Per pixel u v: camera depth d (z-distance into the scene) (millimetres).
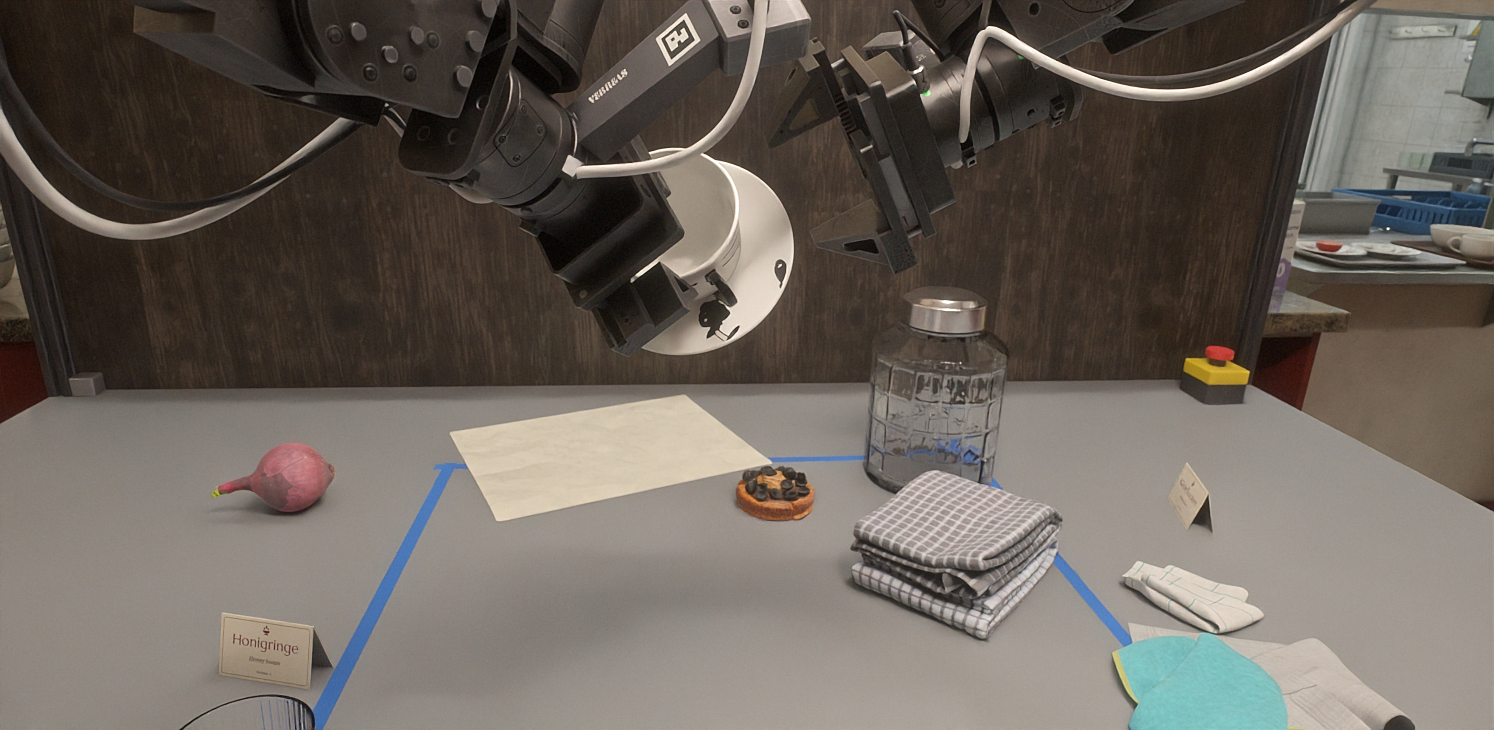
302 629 665
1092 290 1391
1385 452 2578
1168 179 1347
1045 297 1384
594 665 707
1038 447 1168
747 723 651
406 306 1255
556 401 1260
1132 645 733
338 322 1249
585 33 398
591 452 1095
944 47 515
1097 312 1405
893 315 1360
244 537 873
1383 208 2963
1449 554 935
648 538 902
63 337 1196
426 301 1256
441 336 1276
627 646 732
